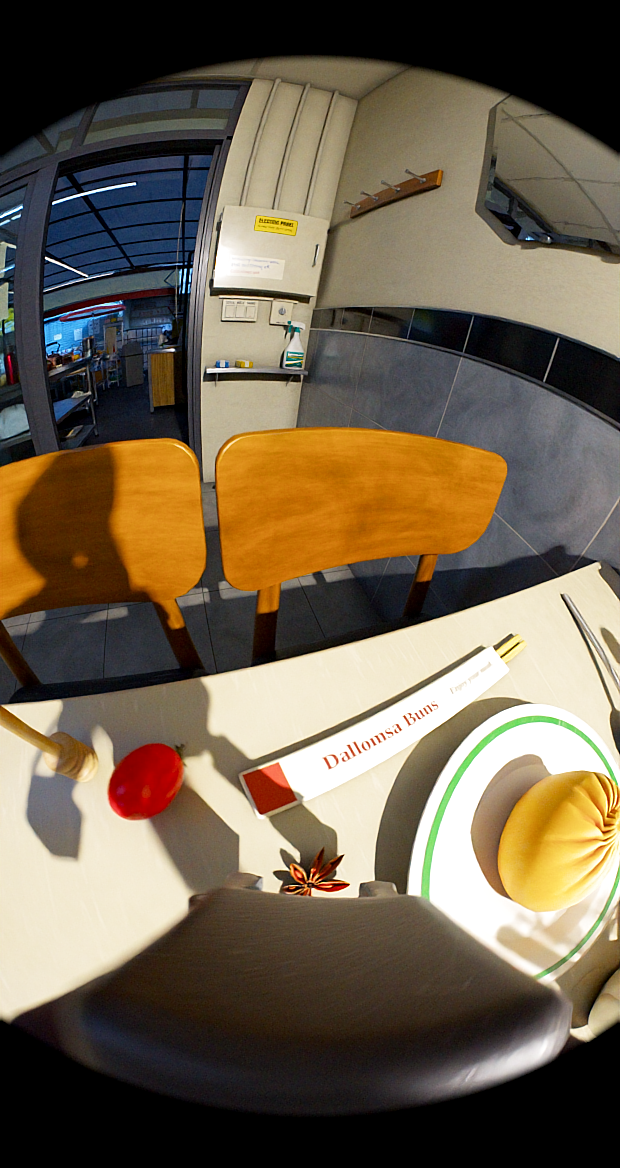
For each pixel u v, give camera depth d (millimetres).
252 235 703
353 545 425
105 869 76
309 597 1212
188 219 1722
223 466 261
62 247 1285
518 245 256
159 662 911
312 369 1328
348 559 437
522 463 509
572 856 61
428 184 280
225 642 1011
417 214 406
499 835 106
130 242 1961
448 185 249
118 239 1742
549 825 80
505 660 189
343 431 309
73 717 124
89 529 265
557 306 282
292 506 336
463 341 531
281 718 150
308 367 1365
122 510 263
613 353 234
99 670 839
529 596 255
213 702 150
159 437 2254
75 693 375
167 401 2746
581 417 350
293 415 1624
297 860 100
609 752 123
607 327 215
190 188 1013
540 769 132
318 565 416
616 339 213
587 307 227
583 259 160
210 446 1588
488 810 117
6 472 190
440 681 170
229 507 291
